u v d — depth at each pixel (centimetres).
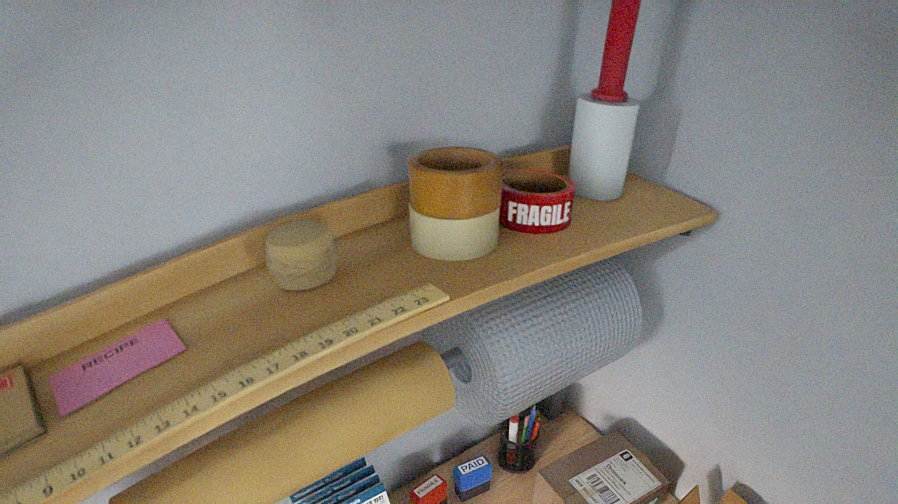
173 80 39.5
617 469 95.2
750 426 81.4
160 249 48.7
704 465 95.4
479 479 101.3
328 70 46.1
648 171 70.9
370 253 52.5
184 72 39.6
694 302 78.1
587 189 61.5
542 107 64.5
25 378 39.7
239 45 40.5
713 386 84.0
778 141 53.9
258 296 47.9
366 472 83.4
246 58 41.5
